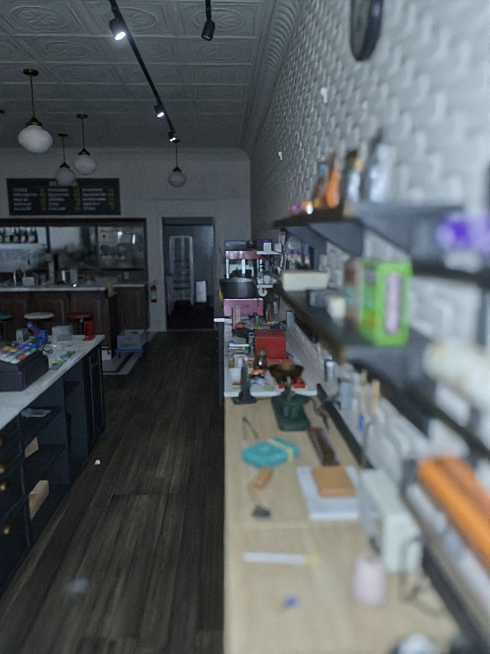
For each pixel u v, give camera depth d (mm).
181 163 8928
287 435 2105
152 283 9192
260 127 6266
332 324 1358
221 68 4553
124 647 2181
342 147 2100
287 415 2253
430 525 852
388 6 1516
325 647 1021
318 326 1343
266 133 5618
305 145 3049
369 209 1016
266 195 5732
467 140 1040
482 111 969
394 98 1474
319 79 2567
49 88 5135
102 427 4291
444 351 857
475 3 992
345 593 1175
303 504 1565
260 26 3615
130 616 2359
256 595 1170
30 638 2233
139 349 7279
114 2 3197
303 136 3119
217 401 5414
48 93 5308
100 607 2417
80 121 6621
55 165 8841
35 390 2740
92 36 3794
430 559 1201
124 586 2561
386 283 1099
